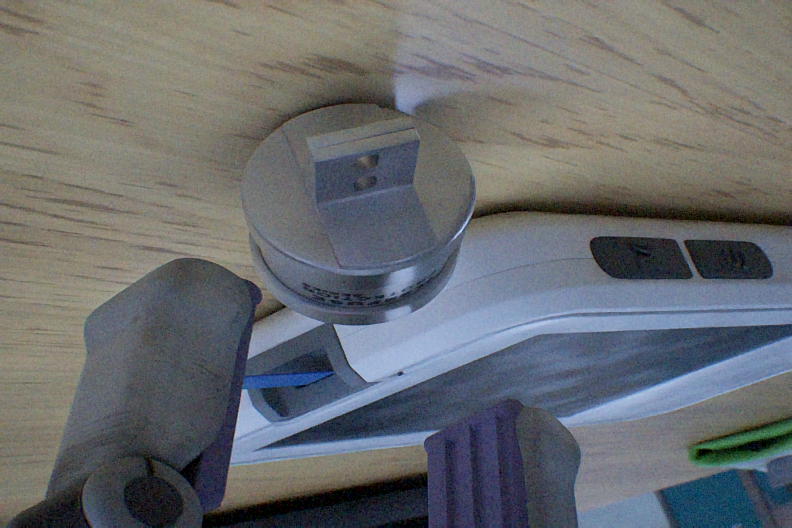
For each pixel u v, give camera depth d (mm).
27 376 298
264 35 170
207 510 149
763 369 401
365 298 203
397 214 188
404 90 197
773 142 268
